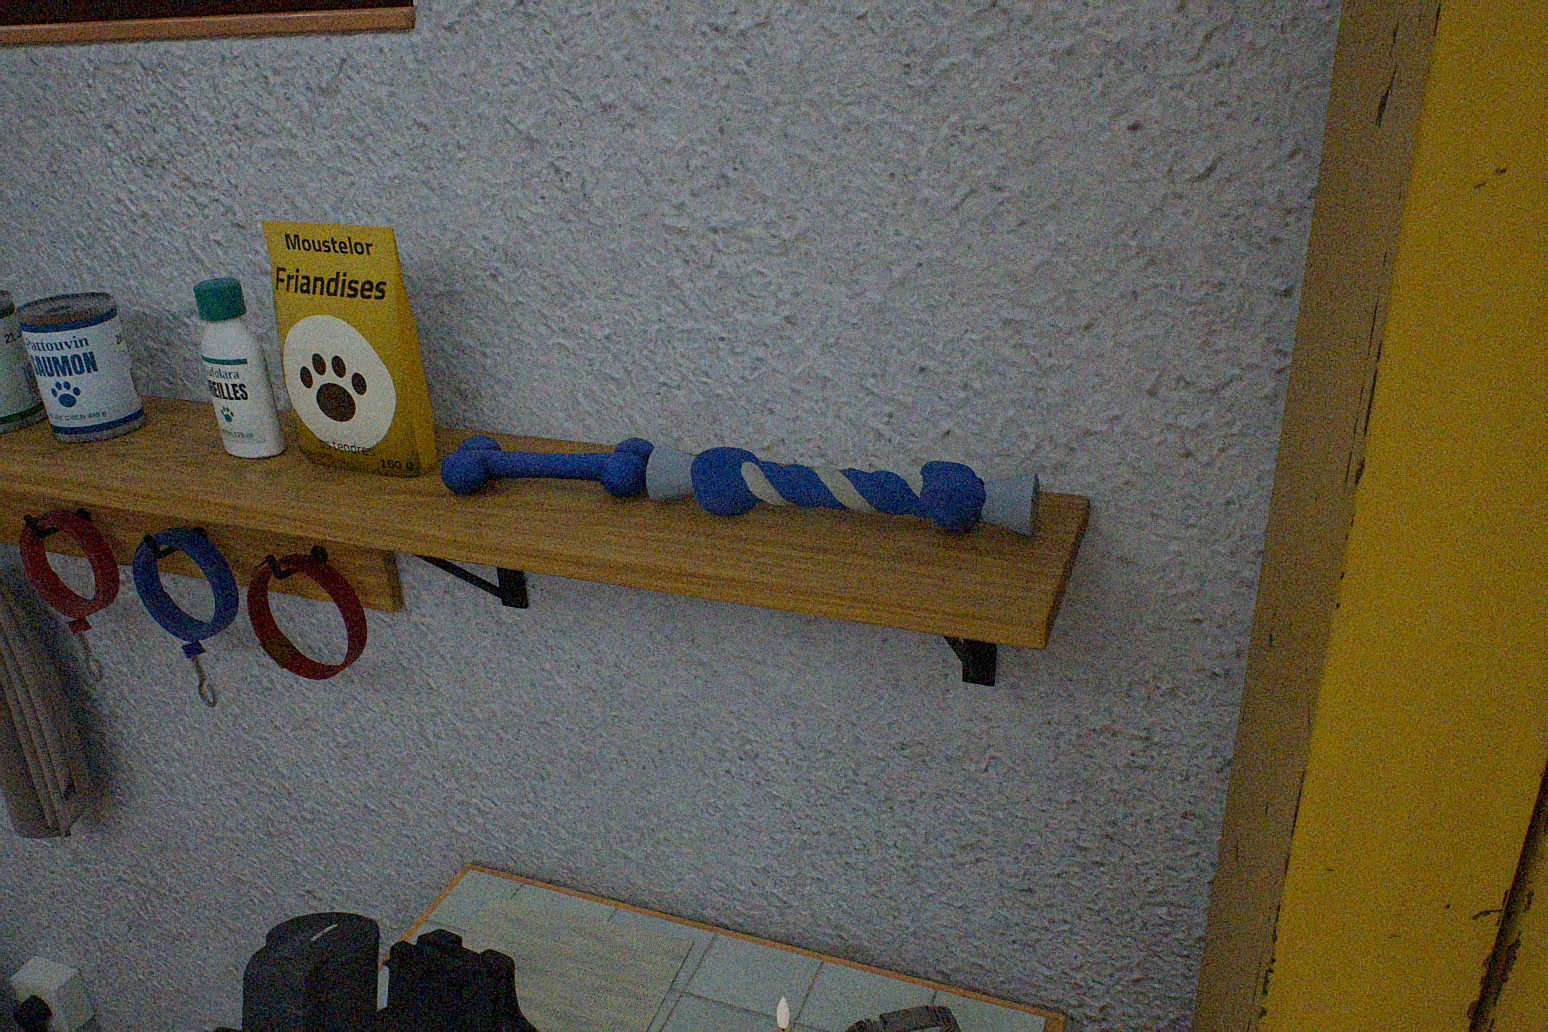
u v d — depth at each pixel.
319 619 1.126
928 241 0.766
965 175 0.740
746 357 0.848
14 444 0.977
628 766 1.056
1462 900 0.348
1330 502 0.369
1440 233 0.280
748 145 0.783
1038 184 0.727
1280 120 0.665
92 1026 1.645
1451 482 0.302
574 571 0.757
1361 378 0.326
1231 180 0.686
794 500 0.765
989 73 0.711
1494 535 0.304
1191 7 0.658
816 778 0.983
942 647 0.887
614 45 0.789
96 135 0.983
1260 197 0.684
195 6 1.075
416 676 1.109
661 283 0.848
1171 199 0.702
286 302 0.856
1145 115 0.689
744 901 1.073
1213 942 0.755
